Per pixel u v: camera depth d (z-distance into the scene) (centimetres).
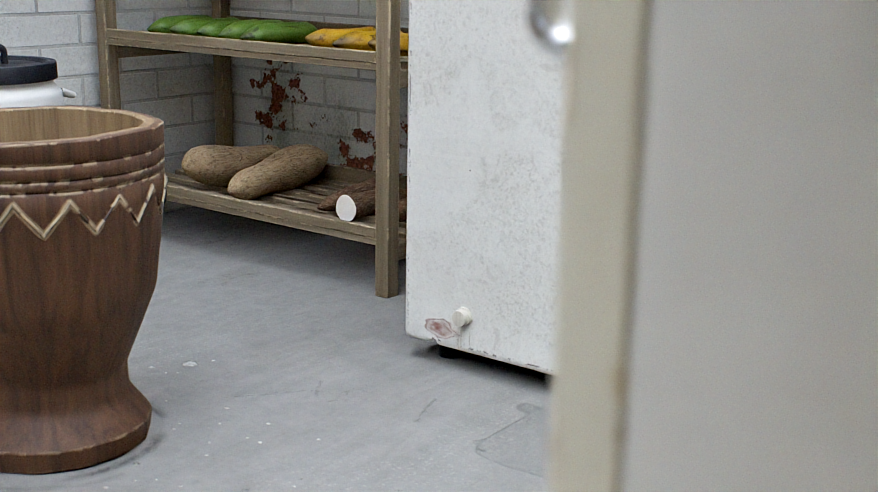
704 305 22.0
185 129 299.7
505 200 176.8
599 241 23.4
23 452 148.4
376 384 183.1
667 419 23.0
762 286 21.2
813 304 20.7
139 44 259.7
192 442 160.3
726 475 22.4
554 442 25.0
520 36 169.6
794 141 20.3
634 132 22.5
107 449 152.9
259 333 206.2
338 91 281.5
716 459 22.5
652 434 23.3
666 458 23.2
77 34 268.3
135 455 155.9
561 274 24.1
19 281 140.1
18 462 148.8
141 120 156.9
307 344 201.0
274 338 203.7
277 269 247.5
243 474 150.9
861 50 19.3
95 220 141.5
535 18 28.3
